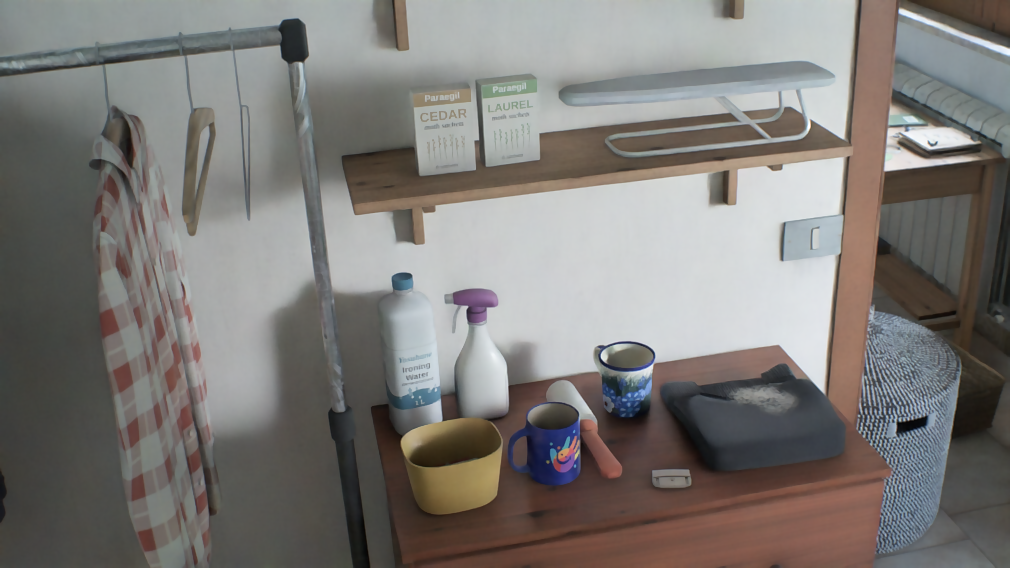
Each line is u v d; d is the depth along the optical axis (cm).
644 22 174.6
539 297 191.2
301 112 138.3
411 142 174.9
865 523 169.5
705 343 202.4
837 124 189.3
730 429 168.5
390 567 208.7
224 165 170.1
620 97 161.6
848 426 178.1
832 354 208.7
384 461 175.8
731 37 178.7
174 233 165.4
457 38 169.5
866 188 195.1
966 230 357.2
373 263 182.1
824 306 204.5
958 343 355.8
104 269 119.1
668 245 192.3
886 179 324.8
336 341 152.9
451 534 158.3
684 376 195.0
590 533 159.2
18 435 181.5
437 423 168.1
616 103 162.3
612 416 184.5
